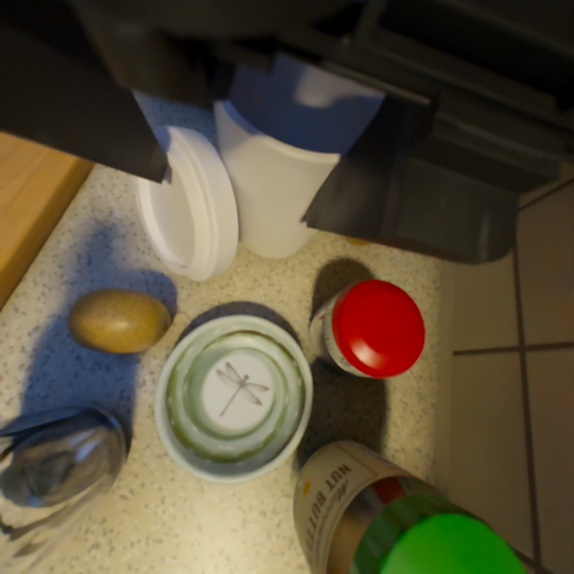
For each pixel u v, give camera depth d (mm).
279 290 204
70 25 65
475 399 178
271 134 174
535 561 123
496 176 53
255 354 176
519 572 84
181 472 154
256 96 146
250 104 147
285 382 173
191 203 124
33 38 58
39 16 58
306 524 123
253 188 125
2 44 53
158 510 146
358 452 142
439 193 54
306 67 140
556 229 162
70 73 68
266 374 174
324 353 171
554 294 151
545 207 174
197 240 132
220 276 197
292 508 148
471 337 198
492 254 55
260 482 161
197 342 162
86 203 194
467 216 55
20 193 168
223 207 128
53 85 64
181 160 124
